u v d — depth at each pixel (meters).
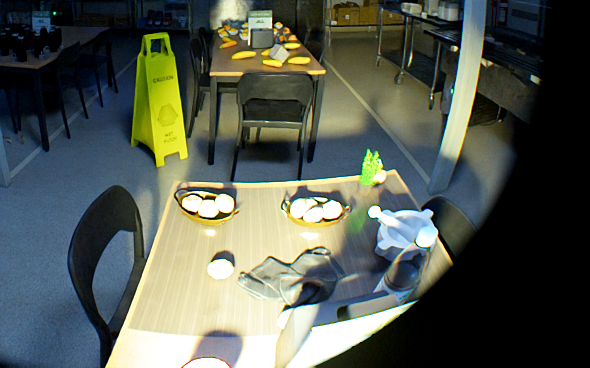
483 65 1.927
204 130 3.114
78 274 0.644
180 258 0.728
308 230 0.771
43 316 1.016
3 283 1.186
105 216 0.927
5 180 2.077
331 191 0.936
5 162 2.112
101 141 2.928
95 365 0.758
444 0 3.311
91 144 2.865
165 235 0.827
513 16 3.125
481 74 1.942
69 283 1.273
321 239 0.719
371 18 6.655
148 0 8.067
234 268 0.671
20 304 1.065
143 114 2.675
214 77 2.421
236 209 0.928
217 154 2.652
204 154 2.666
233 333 0.454
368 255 0.597
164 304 0.563
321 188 0.966
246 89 2.174
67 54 2.990
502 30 2.224
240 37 3.426
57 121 3.321
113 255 1.520
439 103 2.867
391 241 0.534
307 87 2.045
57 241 1.601
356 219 0.762
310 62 2.491
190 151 2.729
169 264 0.706
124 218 1.005
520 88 1.362
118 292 1.237
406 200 0.768
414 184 1.711
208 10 7.832
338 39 6.556
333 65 4.842
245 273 0.642
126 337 0.459
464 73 1.440
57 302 1.126
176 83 2.659
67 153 2.684
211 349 0.415
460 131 1.456
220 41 3.396
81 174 2.371
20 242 1.543
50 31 3.049
